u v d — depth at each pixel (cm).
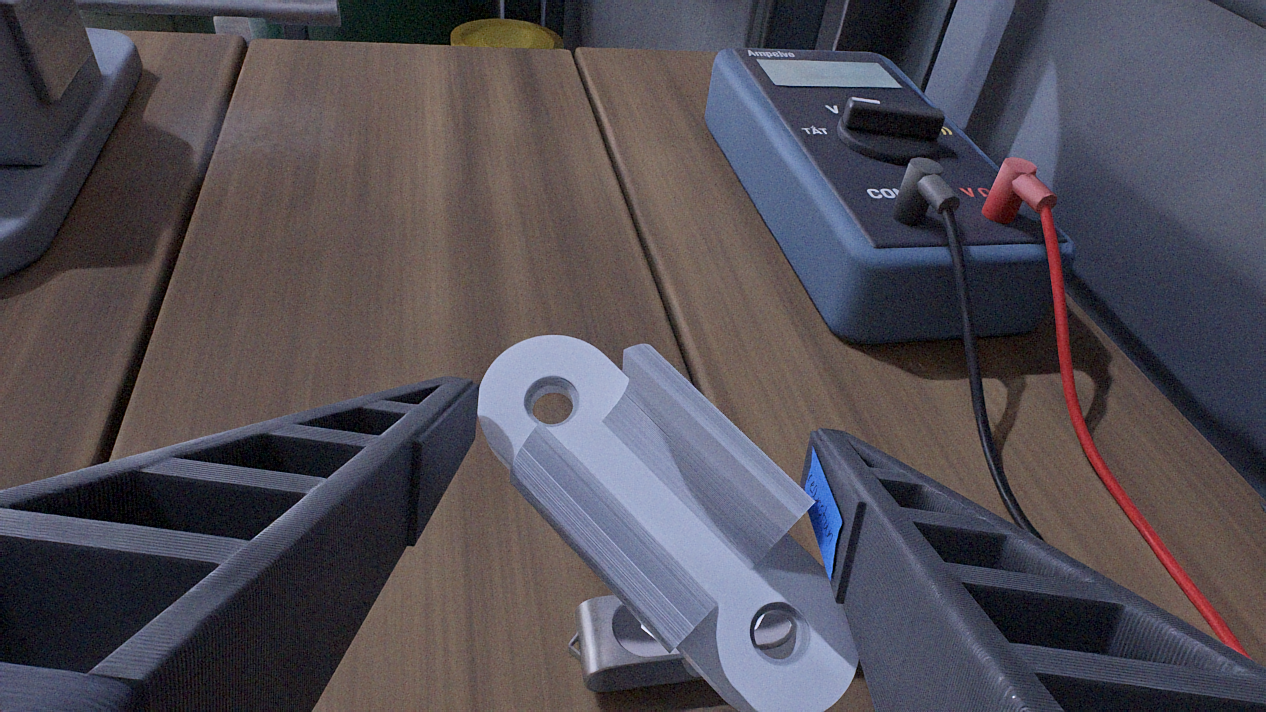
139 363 23.6
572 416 12.5
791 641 17.8
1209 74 31.9
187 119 33.0
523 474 10.5
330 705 16.6
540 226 30.4
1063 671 5.9
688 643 11.1
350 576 7.5
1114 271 36.9
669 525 11.8
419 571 19.1
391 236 28.8
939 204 24.2
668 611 9.7
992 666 5.8
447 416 10.2
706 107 37.4
